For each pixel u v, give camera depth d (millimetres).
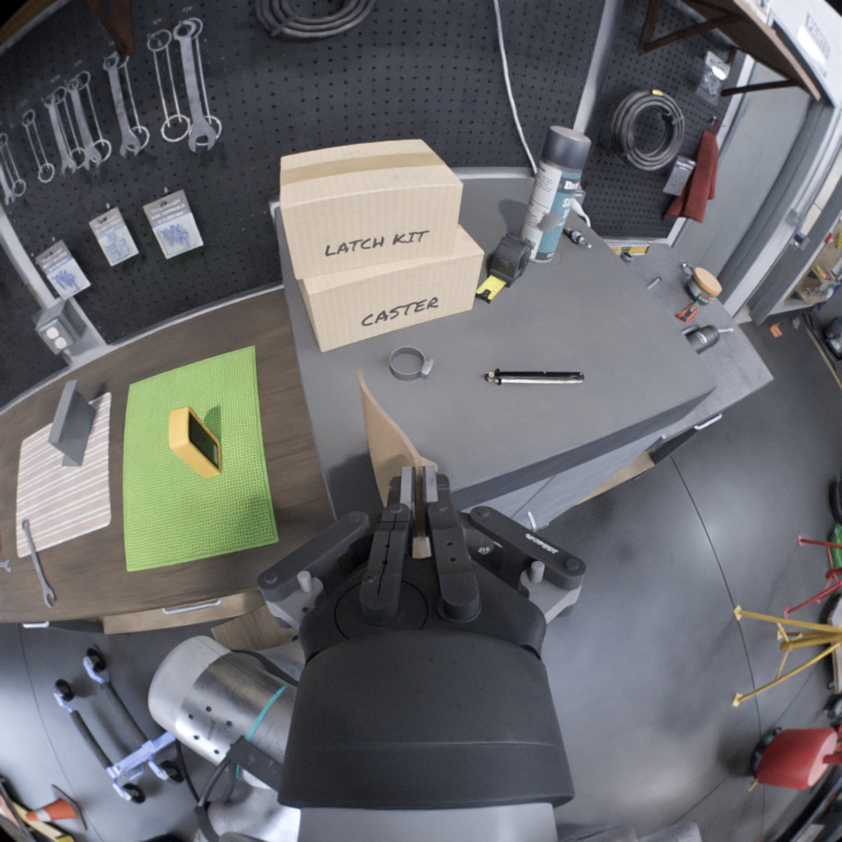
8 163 184
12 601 377
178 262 626
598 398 450
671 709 1085
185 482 576
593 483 796
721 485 1632
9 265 347
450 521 159
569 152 387
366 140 566
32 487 514
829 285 2110
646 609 1331
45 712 698
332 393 427
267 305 782
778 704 963
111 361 691
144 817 578
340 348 458
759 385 802
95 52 146
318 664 80
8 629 855
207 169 487
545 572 131
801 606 1157
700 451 1724
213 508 561
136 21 145
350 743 54
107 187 395
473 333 483
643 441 600
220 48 288
